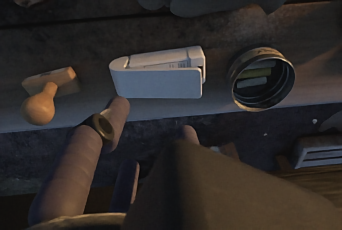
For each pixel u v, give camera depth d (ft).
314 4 0.836
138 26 0.840
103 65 0.935
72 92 0.945
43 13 0.789
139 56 0.886
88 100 1.041
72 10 0.793
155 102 1.075
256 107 0.990
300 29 0.893
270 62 0.925
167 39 0.882
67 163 0.243
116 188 0.469
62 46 0.872
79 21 0.831
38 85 0.912
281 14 0.851
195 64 0.851
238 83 0.991
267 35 0.900
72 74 0.905
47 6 0.750
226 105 1.116
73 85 0.923
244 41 0.909
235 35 0.891
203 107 1.115
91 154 0.272
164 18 0.831
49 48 0.873
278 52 0.882
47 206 0.198
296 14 0.854
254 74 0.957
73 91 0.941
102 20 0.826
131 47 0.893
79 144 0.271
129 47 0.893
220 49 0.924
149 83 0.833
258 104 1.002
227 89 1.055
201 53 0.847
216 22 0.853
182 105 1.098
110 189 0.801
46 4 0.739
